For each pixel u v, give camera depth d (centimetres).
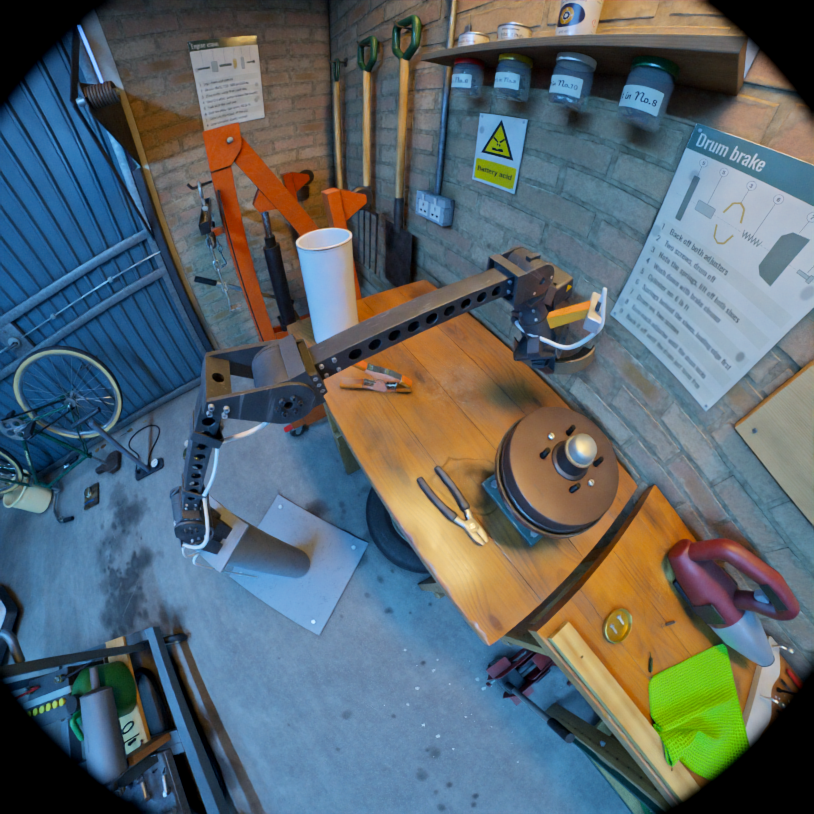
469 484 53.1
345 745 57.6
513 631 60.2
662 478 49.5
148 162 67.8
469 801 41.0
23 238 46.0
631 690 23.9
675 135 20.5
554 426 44.1
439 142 62.4
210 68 53.2
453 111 53.8
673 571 35.5
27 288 57.3
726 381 30.2
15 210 38.8
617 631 32.0
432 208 78.3
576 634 32.4
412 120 66.7
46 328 73.6
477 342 77.3
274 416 32.6
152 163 69.4
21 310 58.0
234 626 87.2
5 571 59.7
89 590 74.6
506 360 73.7
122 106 44.5
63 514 95.2
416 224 95.2
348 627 95.2
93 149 47.6
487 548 45.5
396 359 72.1
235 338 170.1
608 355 55.3
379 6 40.7
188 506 40.6
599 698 23.8
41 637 49.3
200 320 145.2
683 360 37.9
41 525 85.3
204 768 34.3
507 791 42.5
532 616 68.3
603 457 40.4
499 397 66.1
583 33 16.9
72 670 34.1
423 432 59.9
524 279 36.9
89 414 82.0
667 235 31.2
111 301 94.6
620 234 40.0
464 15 30.1
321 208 142.2
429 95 55.2
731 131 14.0
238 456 142.0
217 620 87.1
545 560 43.4
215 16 38.7
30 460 76.1
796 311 16.2
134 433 142.4
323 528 122.0
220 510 59.2
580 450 35.8
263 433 152.0
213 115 70.2
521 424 44.5
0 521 75.2
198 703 58.0
